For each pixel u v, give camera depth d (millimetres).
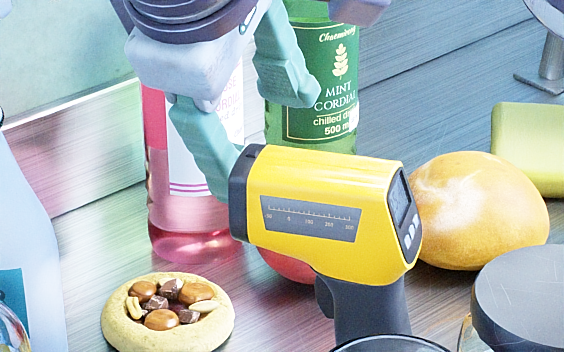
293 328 857
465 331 853
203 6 669
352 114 949
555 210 972
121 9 719
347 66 926
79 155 962
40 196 952
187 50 682
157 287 875
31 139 929
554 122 1035
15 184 735
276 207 716
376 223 703
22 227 734
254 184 715
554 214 967
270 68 795
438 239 883
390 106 1107
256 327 859
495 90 1130
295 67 799
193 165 875
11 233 731
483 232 879
